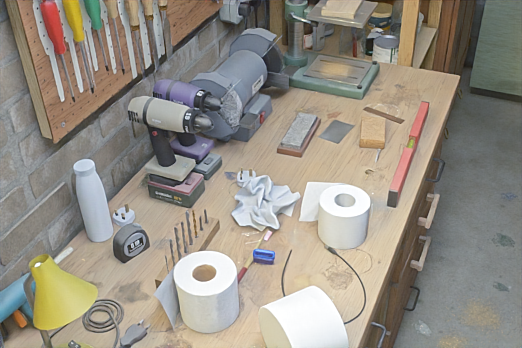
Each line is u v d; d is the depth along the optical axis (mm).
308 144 1601
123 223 1356
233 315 1138
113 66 1283
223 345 1109
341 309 1170
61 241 1325
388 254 1283
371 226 1352
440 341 2193
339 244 1288
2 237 1156
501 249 2554
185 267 1123
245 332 1132
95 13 1140
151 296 1205
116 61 1289
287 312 998
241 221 1357
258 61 1622
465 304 2326
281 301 1030
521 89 3370
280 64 1694
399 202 1414
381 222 1362
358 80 1796
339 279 1231
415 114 1712
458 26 2545
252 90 1582
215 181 1491
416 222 1718
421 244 2090
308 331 980
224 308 1105
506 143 3162
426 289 2391
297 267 1259
